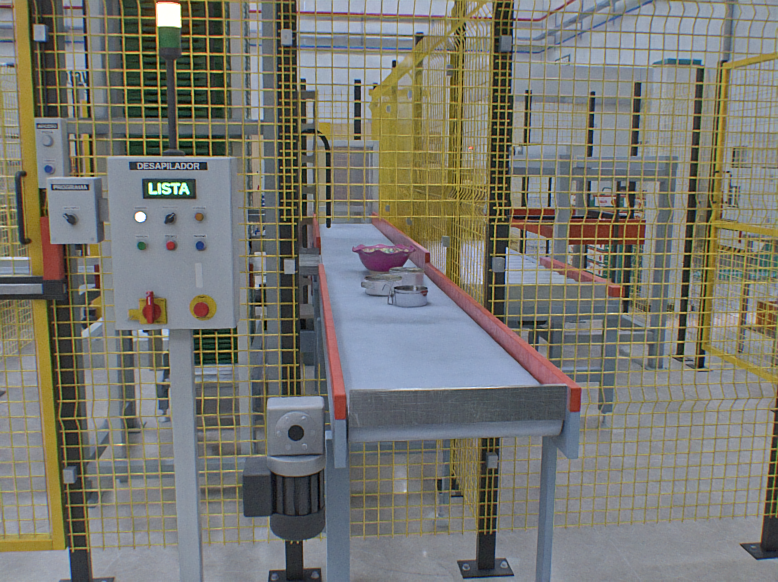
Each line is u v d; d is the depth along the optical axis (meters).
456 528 2.881
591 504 3.091
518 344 1.785
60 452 2.357
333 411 1.439
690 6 13.050
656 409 4.299
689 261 5.293
